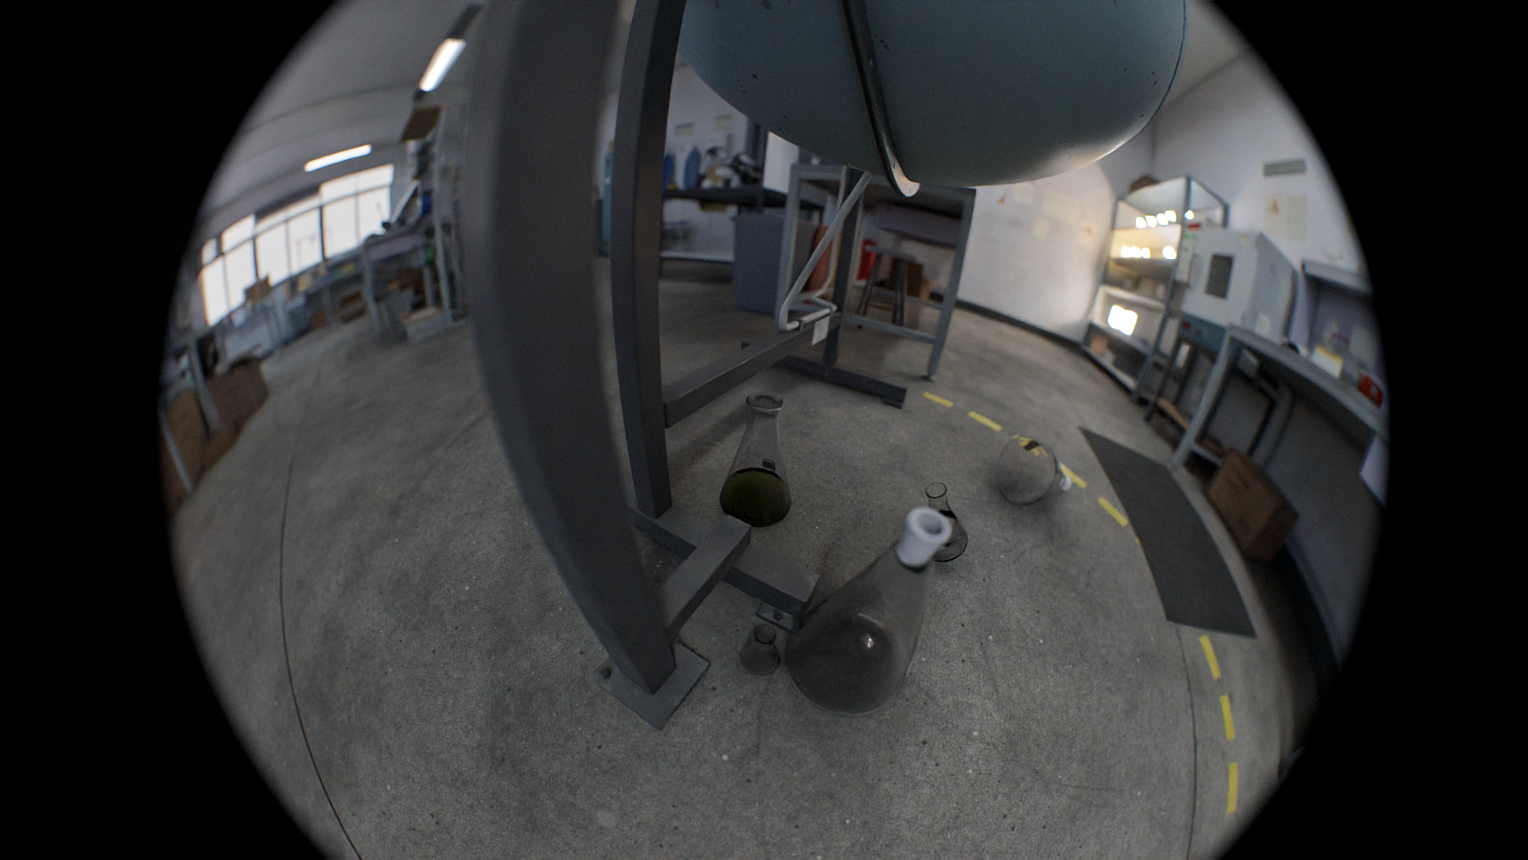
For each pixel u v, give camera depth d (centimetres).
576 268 12.2
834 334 106.8
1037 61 14.4
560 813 17.7
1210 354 80.5
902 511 66.1
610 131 417.2
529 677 30.9
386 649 23.7
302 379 86.0
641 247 31.1
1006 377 151.9
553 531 17.0
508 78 5.3
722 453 76.8
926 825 20.0
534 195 9.0
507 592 40.2
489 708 25.2
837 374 112.0
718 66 31.5
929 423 99.0
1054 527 63.3
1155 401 132.9
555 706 28.8
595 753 25.4
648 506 49.5
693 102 345.7
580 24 5.7
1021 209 257.7
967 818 19.6
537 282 10.9
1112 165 174.1
